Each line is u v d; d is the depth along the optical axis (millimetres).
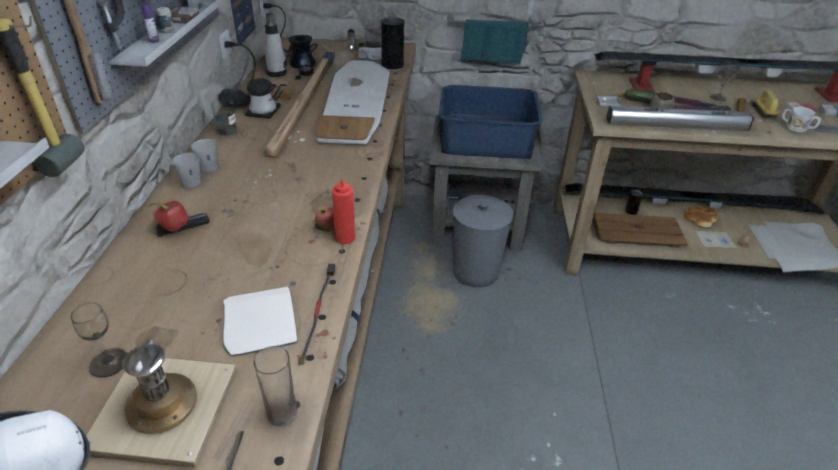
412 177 3262
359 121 2058
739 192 3087
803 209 2972
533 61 2787
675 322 2552
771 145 2250
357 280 1470
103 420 1096
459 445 2068
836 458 2036
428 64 2855
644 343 2454
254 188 1764
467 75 2866
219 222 1626
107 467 1039
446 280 2761
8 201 1185
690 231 2818
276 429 1103
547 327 2524
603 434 2107
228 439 1086
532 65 2799
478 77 2866
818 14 2521
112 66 1466
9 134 1144
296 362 1232
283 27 2632
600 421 2150
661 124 2316
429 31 2756
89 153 1437
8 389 1172
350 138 1964
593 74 2740
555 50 2743
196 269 1467
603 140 2350
